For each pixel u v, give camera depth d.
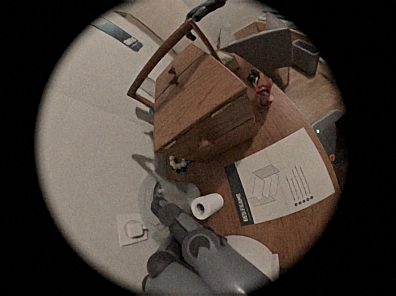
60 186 0.117
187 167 0.324
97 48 0.302
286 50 0.508
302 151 0.141
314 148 0.125
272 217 0.145
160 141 0.167
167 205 0.073
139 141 0.363
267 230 0.142
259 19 0.854
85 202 0.152
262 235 0.143
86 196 0.160
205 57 0.156
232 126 0.154
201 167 0.290
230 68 0.289
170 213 0.066
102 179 0.211
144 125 0.415
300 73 0.754
